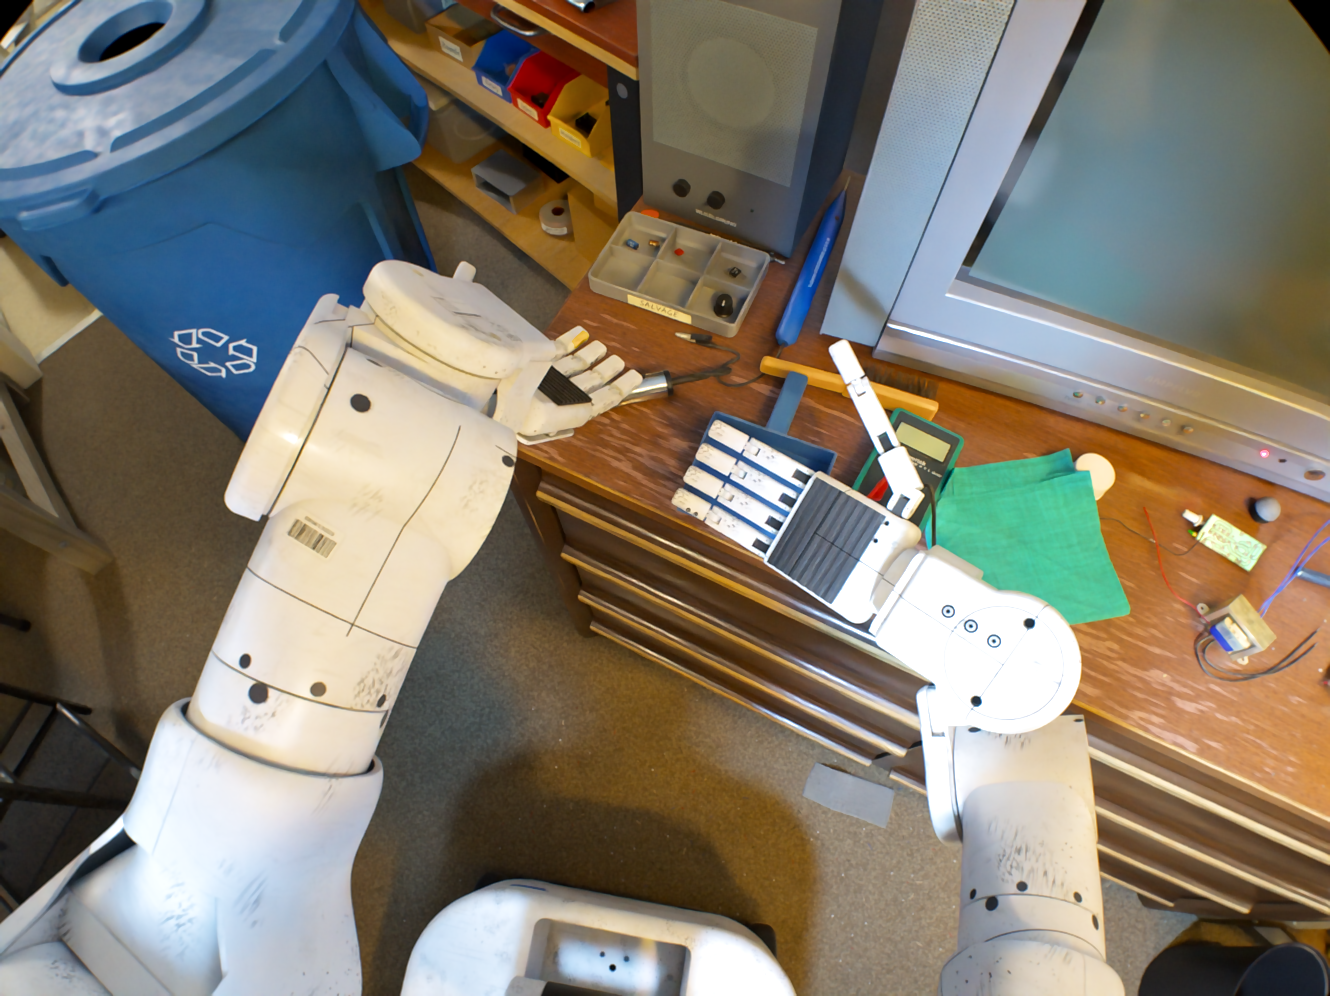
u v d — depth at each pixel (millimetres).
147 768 245
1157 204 440
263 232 966
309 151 944
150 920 230
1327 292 435
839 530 483
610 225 1410
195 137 784
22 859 1127
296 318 1141
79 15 939
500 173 1638
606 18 835
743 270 734
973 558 600
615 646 1387
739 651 1002
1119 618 582
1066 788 377
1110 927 1163
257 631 248
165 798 236
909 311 601
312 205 1001
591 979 969
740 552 616
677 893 1208
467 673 1368
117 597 1433
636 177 1028
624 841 1244
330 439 249
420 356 315
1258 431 567
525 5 876
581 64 991
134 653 1384
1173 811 732
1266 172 385
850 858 1227
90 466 1567
